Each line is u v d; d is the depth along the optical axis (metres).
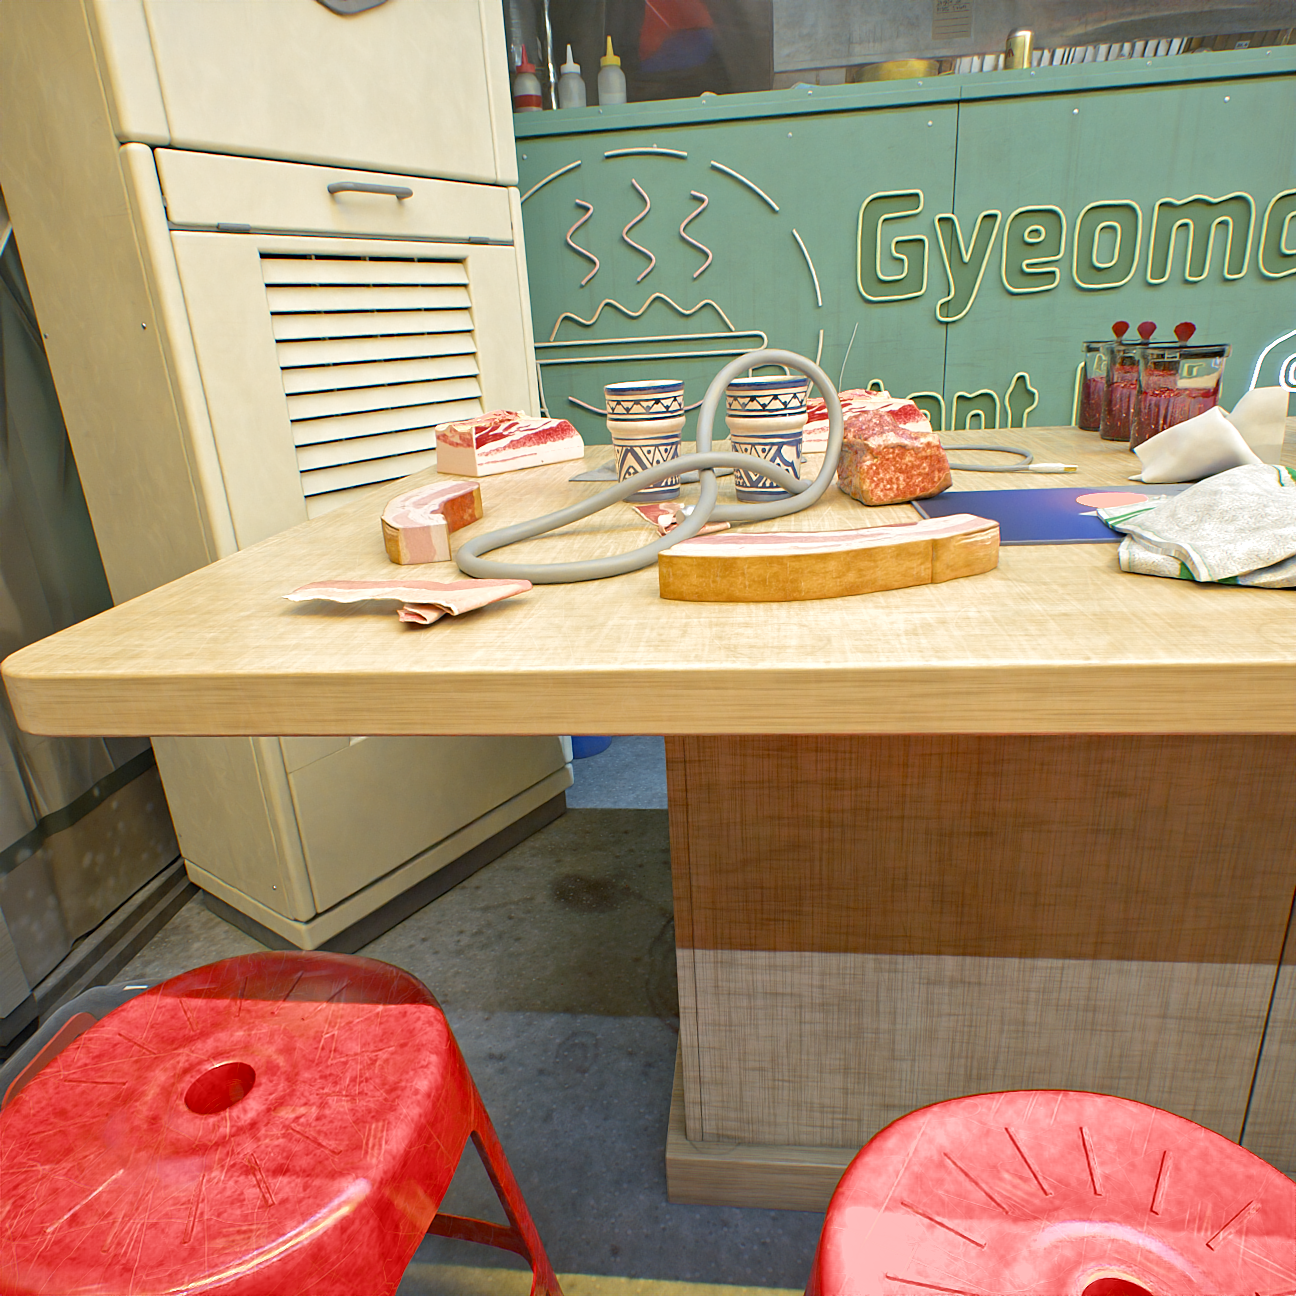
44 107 1.049
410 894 1.499
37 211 1.135
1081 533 0.672
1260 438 0.801
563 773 1.751
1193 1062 0.878
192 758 1.366
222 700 0.502
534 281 1.930
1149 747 0.772
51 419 2.388
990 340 1.872
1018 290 1.825
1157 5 3.415
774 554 0.553
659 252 1.883
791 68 3.610
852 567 0.558
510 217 1.423
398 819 1.426
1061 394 1.893
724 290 1.895
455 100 1.298
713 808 0.839
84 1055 0.626
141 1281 0.469
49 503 2.444
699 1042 0.936
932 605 0.538
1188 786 0.780
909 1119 0.538
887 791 0.814
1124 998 0.861
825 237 1.839
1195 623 0.483
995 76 1.716
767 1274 0.912
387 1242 0.528
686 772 0.829
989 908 0.844
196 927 1.514
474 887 1.580
